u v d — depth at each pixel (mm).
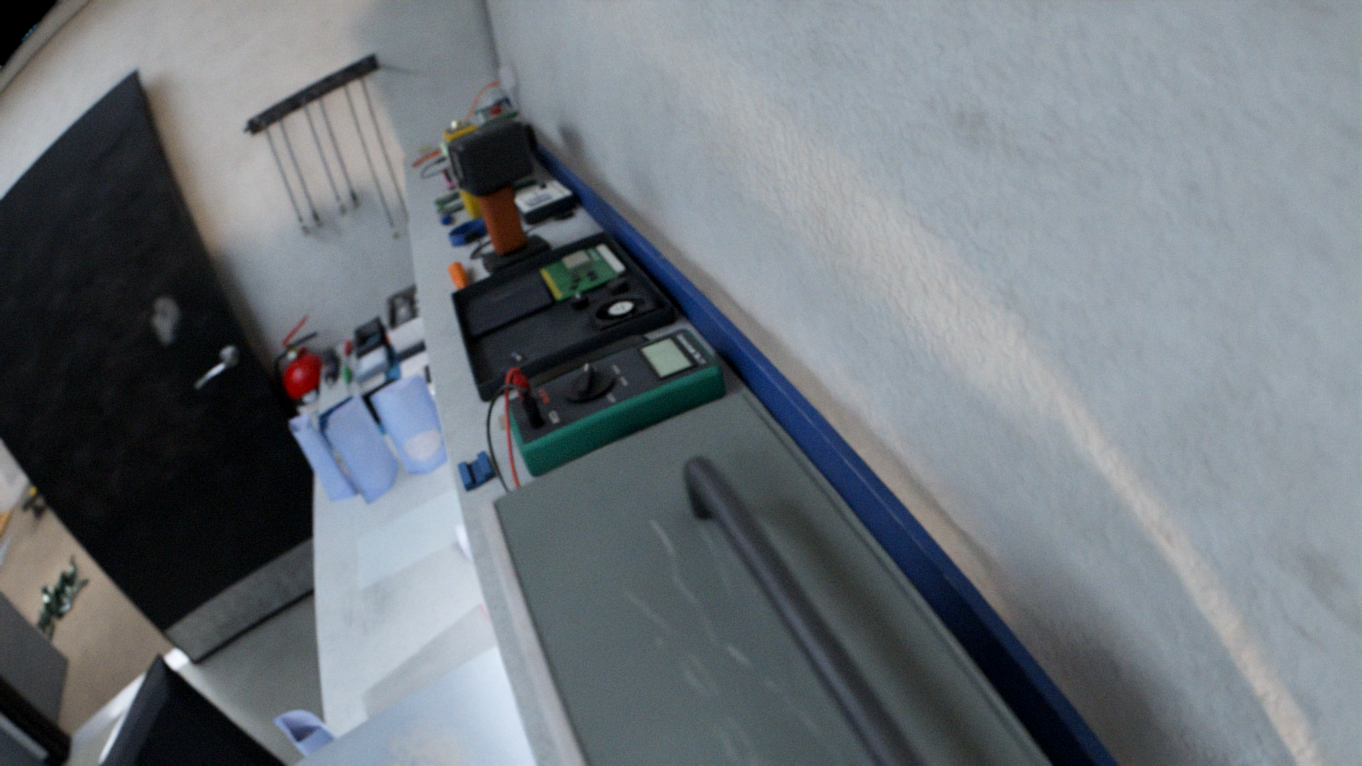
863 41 307
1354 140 143
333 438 1098
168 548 1737
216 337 1365
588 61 722
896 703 252
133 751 1231
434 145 1323
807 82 377
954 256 369
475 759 677
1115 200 250
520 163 660
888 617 270
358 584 1139
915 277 414
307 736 812
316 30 909
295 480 1890
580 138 960
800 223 502
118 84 519
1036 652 520
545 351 662
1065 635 474
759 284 637
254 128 1034
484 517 307
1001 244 330
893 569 281
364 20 978
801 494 302
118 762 1192
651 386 561
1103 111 222
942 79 283
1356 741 278
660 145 667
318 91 1077
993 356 391
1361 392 201
